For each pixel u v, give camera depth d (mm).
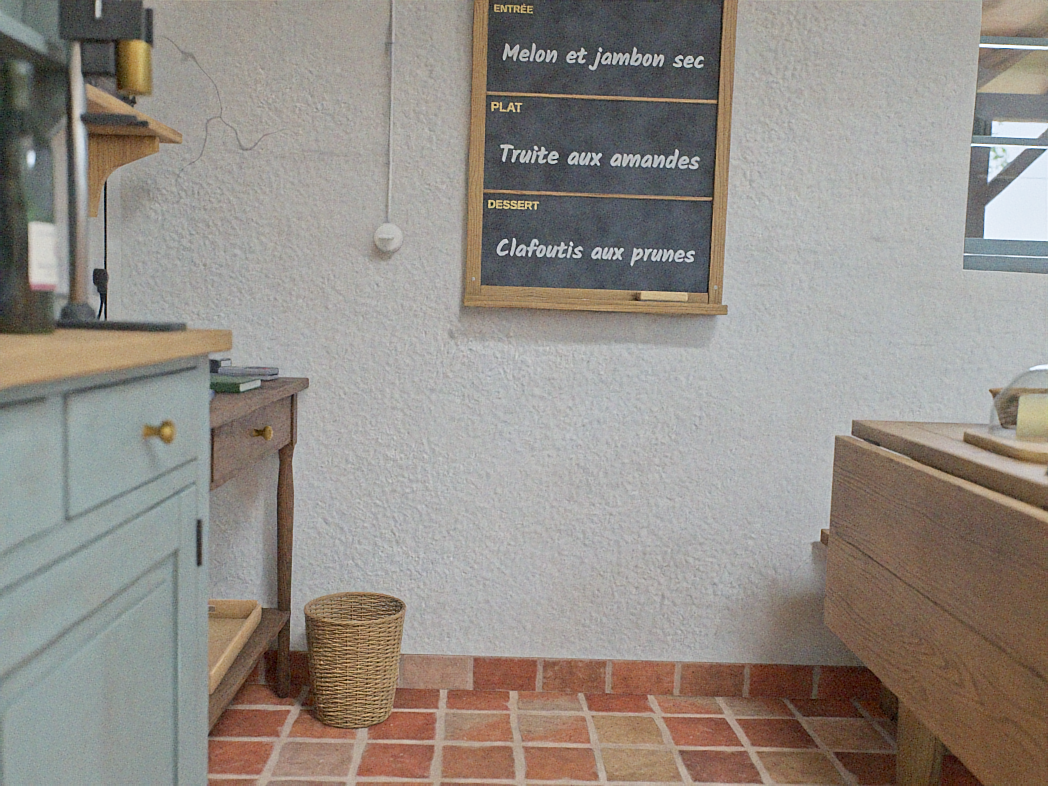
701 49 2334
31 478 924
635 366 2429
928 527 1580
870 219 2408
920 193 2403
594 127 2348
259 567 2464
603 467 2454
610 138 2351
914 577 1627
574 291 2375
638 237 2374
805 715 2409
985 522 1394
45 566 968
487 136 2346
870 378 2442
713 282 2379
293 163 2371
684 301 2338
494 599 2482
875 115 2384
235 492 2445
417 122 2367
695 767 2116
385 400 2430
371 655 2219
